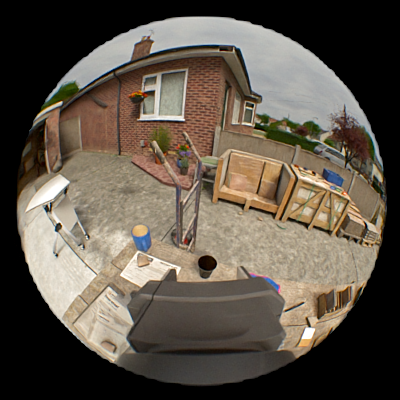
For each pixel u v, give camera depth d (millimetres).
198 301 80
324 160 2414
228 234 1841
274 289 91
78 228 1570
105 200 2201
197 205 1209
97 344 182
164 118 3438
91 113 4102
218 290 90
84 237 1473
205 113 3028
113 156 4330
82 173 3095
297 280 1243
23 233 906
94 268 1166
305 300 412
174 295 85
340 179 1747
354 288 330
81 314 273
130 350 231
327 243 1706
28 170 3530
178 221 793
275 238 1816
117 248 1457
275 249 1650
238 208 2358
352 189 2281
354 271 1087
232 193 2283
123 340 257
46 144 2508
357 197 2258
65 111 4641
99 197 2256
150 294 84
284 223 2104
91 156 4409
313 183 1668
